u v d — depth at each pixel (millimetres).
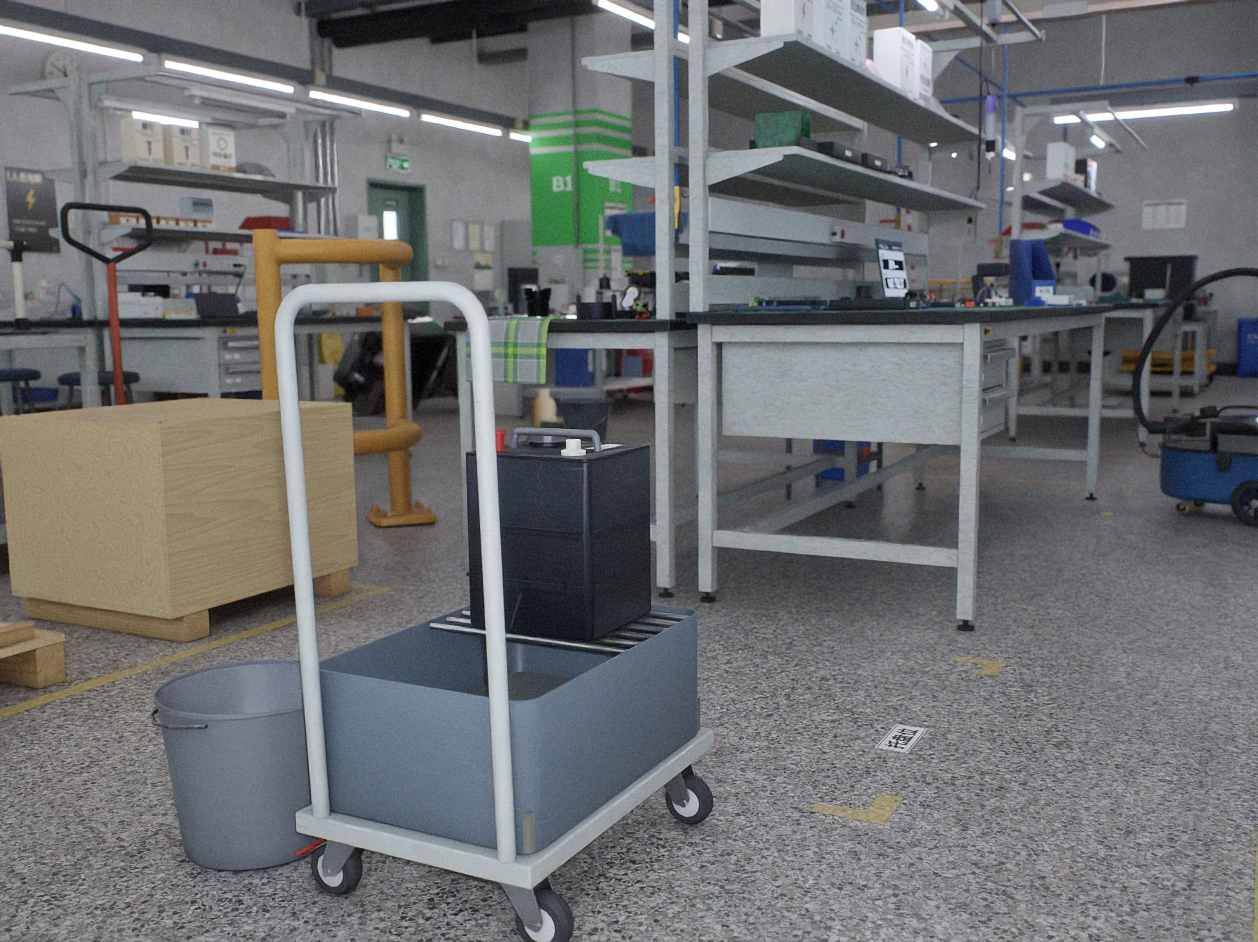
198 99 5965
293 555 1613
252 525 3262
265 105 6346
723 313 3274
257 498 3272
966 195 14357
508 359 3576
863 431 3217
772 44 3148
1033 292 4744
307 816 1684
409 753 1610
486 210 14072
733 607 3380
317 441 3465
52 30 7240
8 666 2761
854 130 4803
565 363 9144
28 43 8899
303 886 1778
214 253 10483
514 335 3564
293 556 1613
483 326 1420
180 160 5919
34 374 5867
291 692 2030
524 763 1533
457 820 1586
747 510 4960
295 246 4020
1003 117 7135
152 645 3067
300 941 1624
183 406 3523
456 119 10765
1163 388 8978
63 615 3291
